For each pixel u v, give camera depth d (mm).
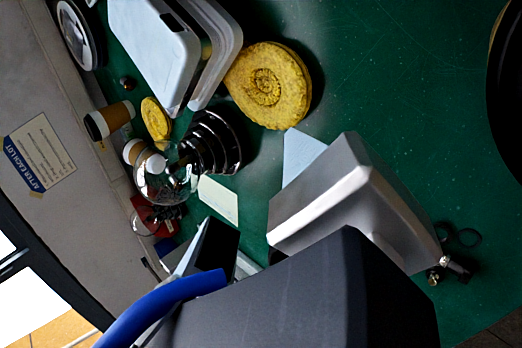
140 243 912
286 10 112
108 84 523
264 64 145
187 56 147
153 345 61
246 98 187
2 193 604
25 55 479
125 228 849
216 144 243
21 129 558
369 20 70
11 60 469
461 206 63
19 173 605
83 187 713
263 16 131
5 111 520
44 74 524
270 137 210
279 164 219
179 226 684
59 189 681
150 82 225
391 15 57
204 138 243
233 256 98
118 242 862
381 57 77
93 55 420
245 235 366
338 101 123
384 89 86
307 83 127
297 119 151
